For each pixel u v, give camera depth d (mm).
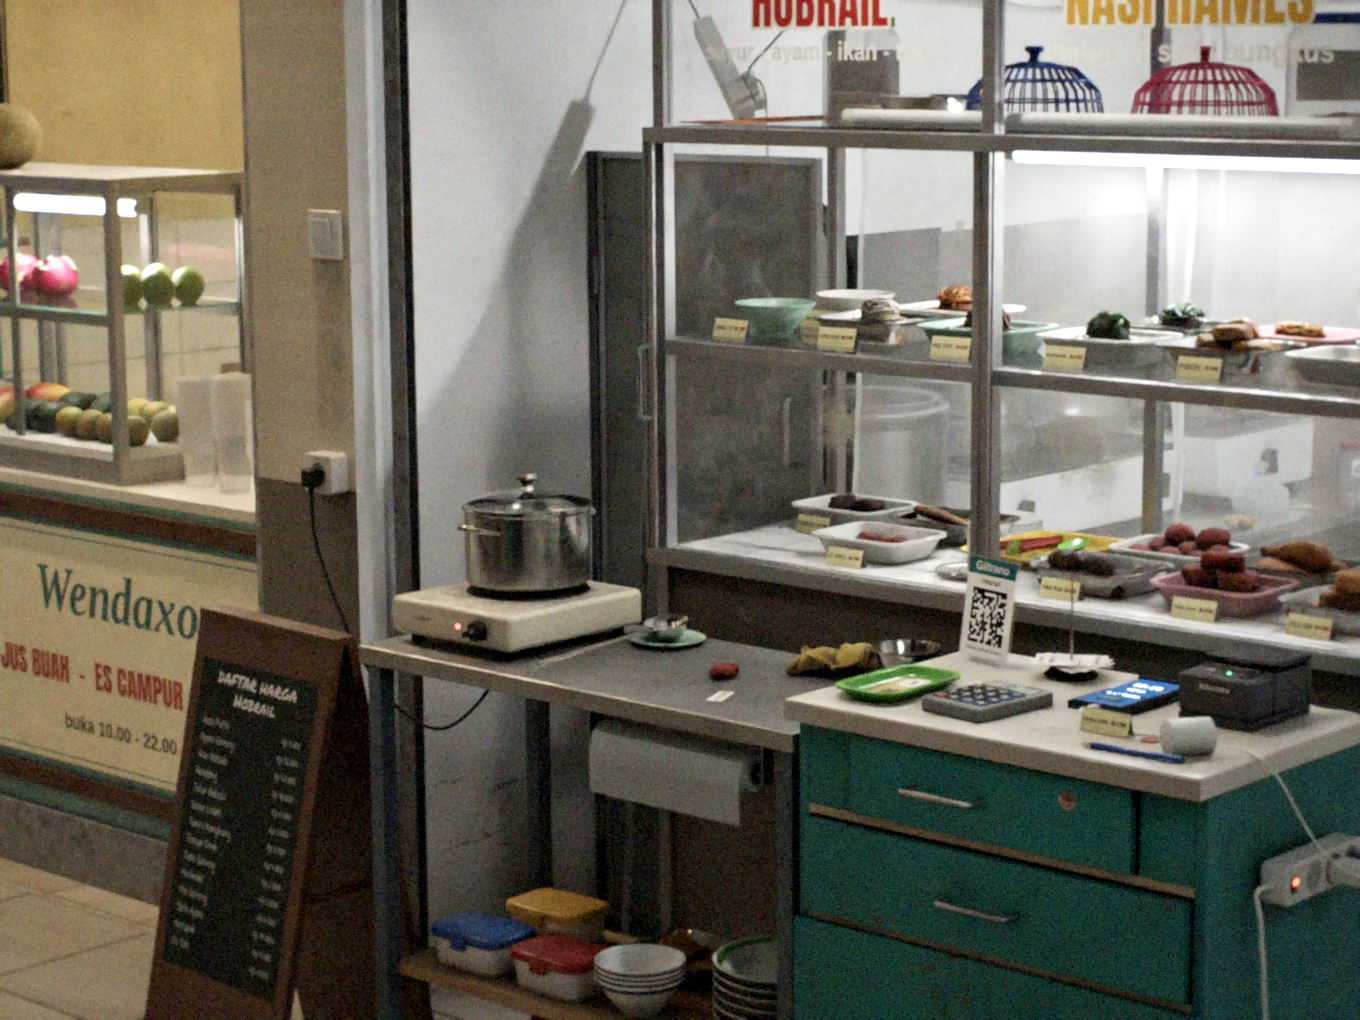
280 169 5199
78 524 5963
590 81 5499
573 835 5685
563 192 5477
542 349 5480
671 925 4987
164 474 5967
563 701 4306
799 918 3998
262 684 4796
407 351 5157
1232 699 3747
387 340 5188
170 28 8606
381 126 5124
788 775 4036
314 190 5144
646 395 4830
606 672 4392
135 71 8529
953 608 4451
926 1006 3864
